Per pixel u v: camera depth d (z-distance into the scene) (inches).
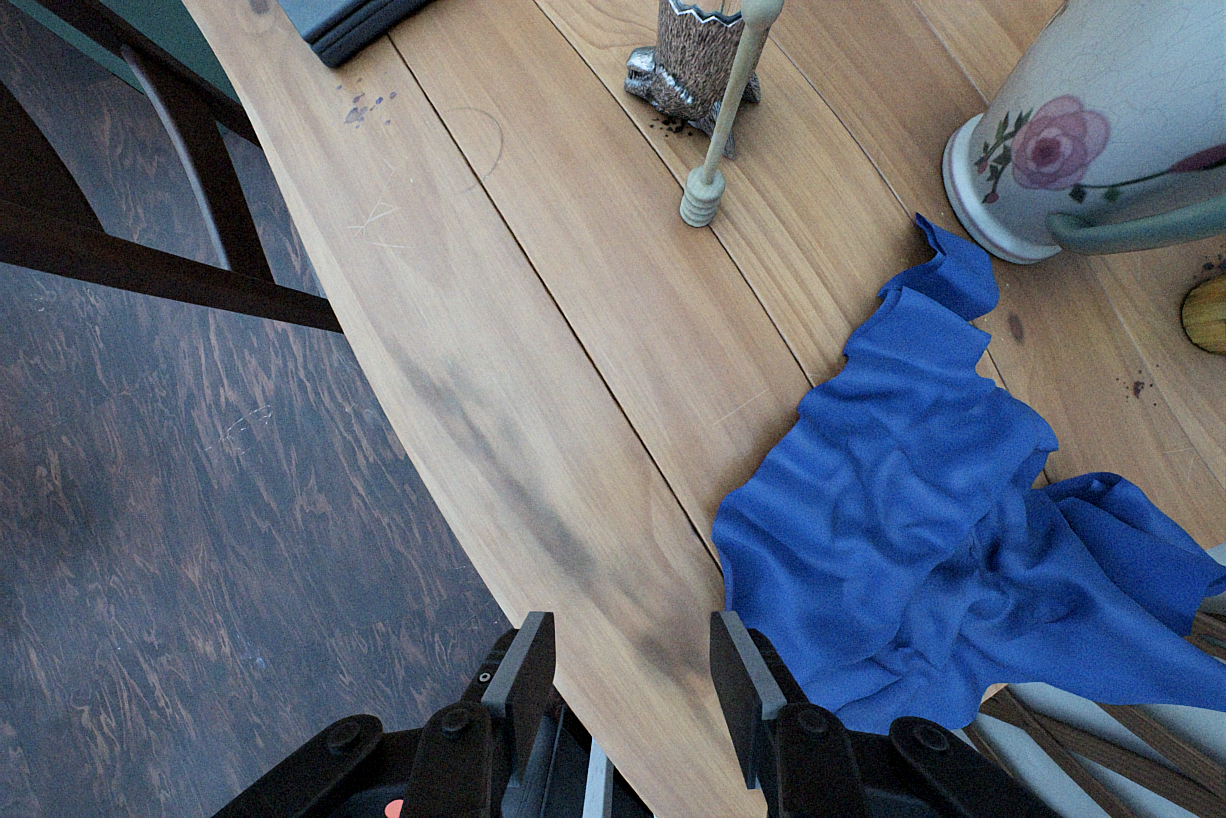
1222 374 6.69
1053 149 4.48
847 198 6.96
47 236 6.11
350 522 38.38
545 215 7.14
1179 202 4.06
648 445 7.11
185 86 11.15
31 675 40.05
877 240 6.95
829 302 6.99
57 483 39.84
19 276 39.83
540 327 7.15
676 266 7.07
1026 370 6.85
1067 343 6.81
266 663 38.92
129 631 39.61
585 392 7.13
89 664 39.82
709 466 7.07
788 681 2.64
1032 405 6.85
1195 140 3.57
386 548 38.27
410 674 38.29
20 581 40.05
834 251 6.98
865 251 6.96
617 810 28.98
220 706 39.23
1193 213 3.57
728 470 7.06
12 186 6.30
